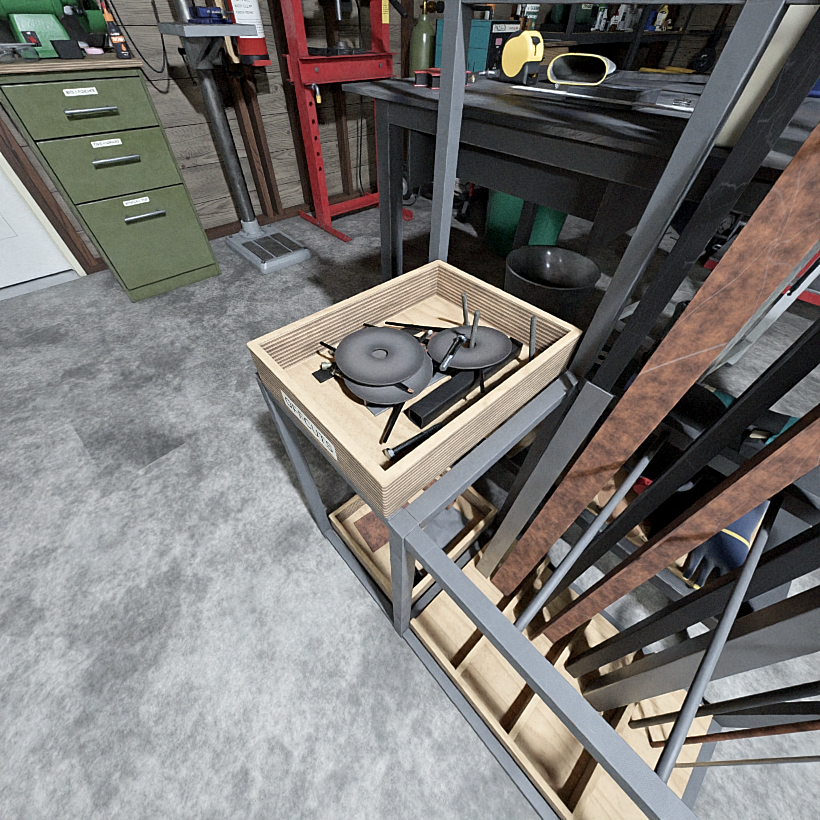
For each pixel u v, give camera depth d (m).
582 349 0.520
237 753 0.706
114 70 1.313
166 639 0.831
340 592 0.904
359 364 0.474
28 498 1.064
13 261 1.805
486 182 0.755
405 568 0.461
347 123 2.510
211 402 1.333
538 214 1.903
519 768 0.666
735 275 0.332
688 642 0.524
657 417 0.433
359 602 0.889
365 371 0.465
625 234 2.413
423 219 2.539
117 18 1.589
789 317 1.767
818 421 0.306
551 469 0.585
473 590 0.342
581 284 1.151
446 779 0.686
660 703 0.722
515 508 0.690
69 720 0.735
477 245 2.266
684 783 0.647
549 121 0.460
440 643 0.786
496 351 0.504
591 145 0.454
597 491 0.539
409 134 0.697
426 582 0.811
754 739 0.730
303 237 2.310
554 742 0.681
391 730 0.731
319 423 0.392
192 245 1.788
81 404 1.317
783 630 0.395
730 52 0.288
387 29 1.947
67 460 1.154
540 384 0.506
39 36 1.255
